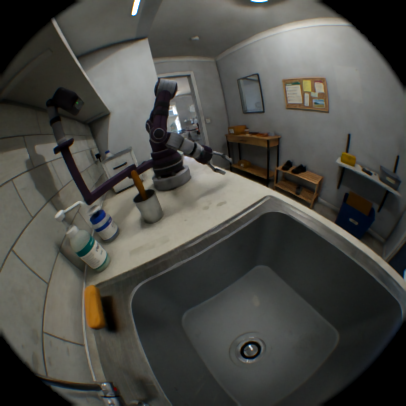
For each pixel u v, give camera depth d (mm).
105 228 316
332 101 640
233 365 174
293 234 281
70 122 377
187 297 315
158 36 655
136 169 434
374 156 461
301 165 1367
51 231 183
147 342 135
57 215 168
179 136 309
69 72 115
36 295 68
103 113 628
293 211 283
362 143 553
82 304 167
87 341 100
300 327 204
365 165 609
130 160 598
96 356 79
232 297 364
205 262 278
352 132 615
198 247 269
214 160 2624
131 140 911
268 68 1016
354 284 116
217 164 2701
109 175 575
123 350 104
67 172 327
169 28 548
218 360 197
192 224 334
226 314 320
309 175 1307
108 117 732
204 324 305
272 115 1479
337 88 486
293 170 1391
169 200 456
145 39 467
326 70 443
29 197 129
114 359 85
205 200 409
